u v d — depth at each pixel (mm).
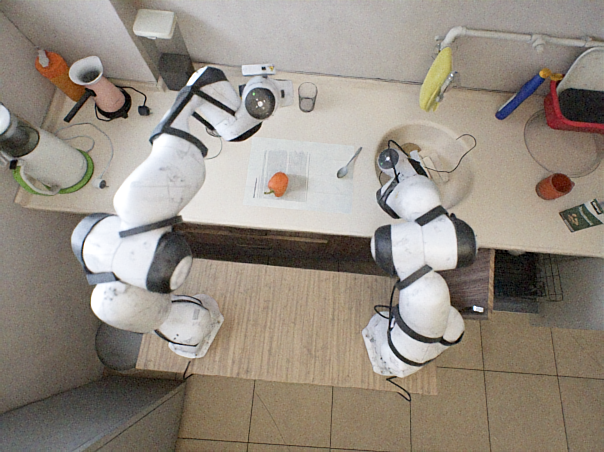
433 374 1136
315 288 1205
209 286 1188
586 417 1817
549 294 1627
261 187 1193
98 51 1131
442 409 1794
